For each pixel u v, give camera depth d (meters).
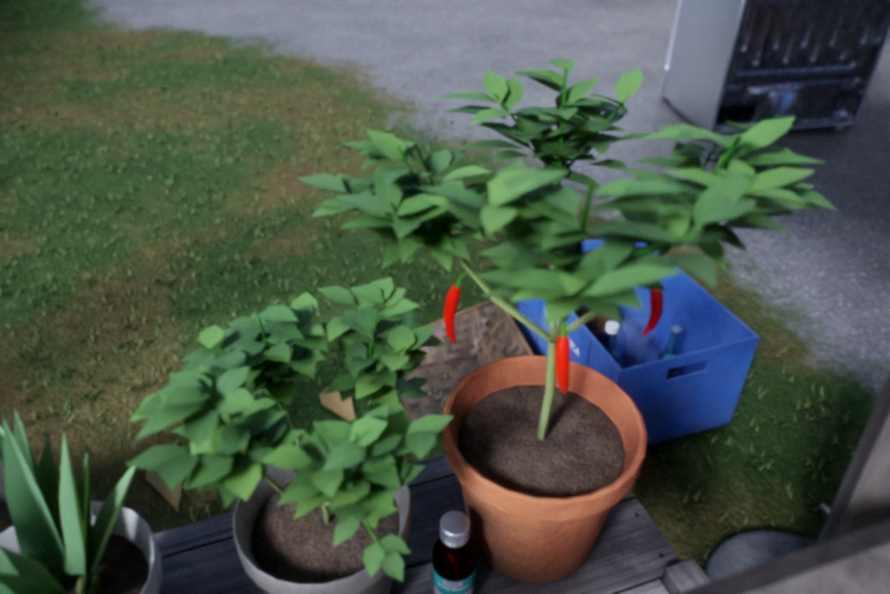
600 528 0.770
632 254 0.470
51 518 0.633
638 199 0.425
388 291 0.636
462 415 0.780
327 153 3.204
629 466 0.690
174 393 0.495
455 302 0.637
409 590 0.778
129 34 4.867
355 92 3.905
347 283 2.315
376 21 5.224
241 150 3.198
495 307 2.007
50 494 0.639
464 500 0.791
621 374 1.509
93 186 2.910
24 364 1.976
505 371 0.818
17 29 4.927
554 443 0.741
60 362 1.982
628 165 3.093
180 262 2.422
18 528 0.624
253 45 4.674
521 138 0.636
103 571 0.662
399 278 2.340
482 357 1.962
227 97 3.826
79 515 0.598
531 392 0.813
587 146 0.665
